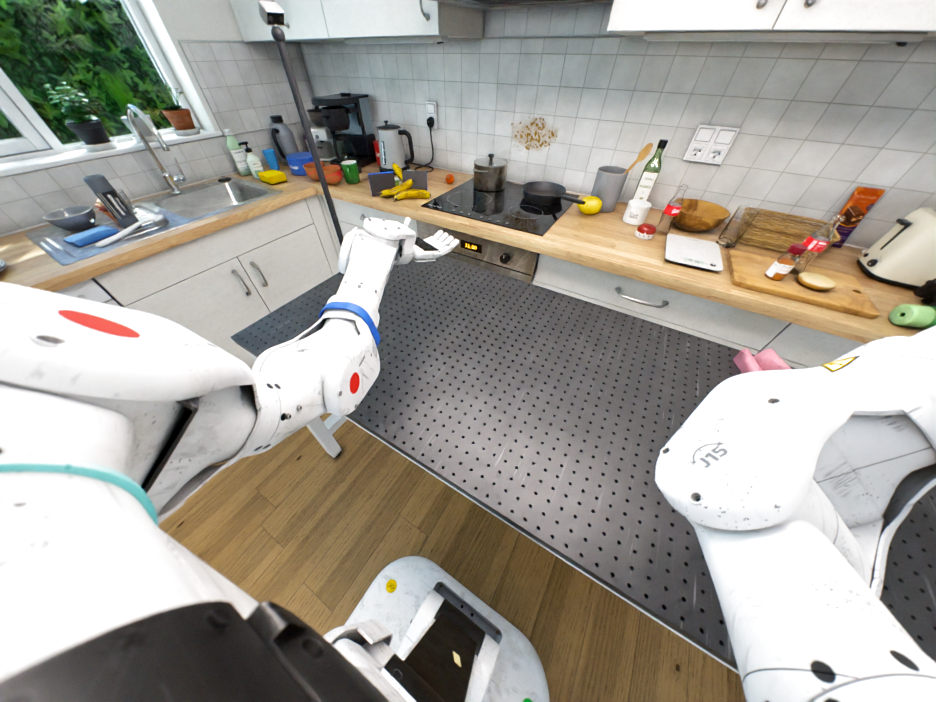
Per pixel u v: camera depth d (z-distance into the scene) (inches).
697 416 10.01
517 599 41.37
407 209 51.31
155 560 3.08
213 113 59.98
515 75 50.60
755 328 35.85
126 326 6.42
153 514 4.37
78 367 4.51
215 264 51.65
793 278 34.70
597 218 48.66
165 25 50.42
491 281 40.95
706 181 46.20
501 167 54.37
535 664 26.94
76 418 4.29
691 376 29.03
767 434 7.96
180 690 2.01
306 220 62.96
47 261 38.81
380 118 68.99
